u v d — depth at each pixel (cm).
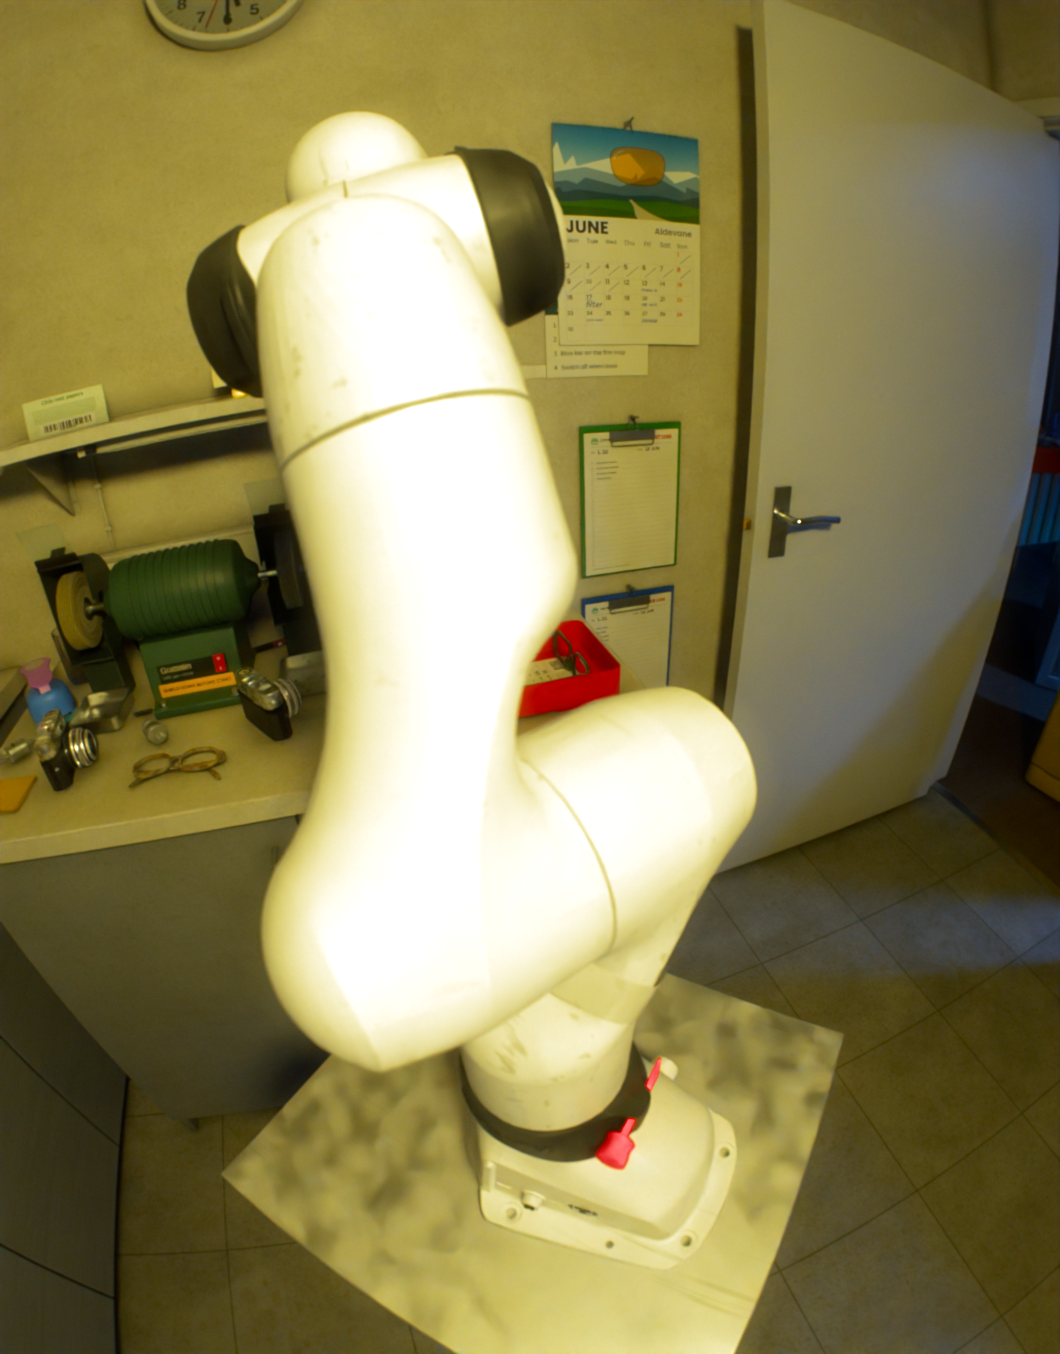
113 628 88.0
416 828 21.3
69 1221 67.6
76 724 81.6
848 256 101.4
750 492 122.1
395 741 21.9
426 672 21.8
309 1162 42.3
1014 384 127.1
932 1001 128.7
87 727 82.3
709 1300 32.1
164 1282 77.6
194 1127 107.1
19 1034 77.8
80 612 81.2
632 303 110.9
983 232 105.6
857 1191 93.4
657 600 143.4
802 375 110.8
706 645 154.6
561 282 31.9
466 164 27.2
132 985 81.7
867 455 123.6
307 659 98.7
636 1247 35.8
